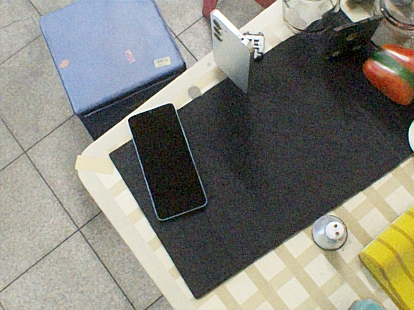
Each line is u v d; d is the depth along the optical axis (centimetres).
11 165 155.2
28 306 143.5
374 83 72.7
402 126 74.7
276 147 75.3
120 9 118.1
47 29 118.2
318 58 78.5
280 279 70.7
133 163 76.4
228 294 70.7
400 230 69.3
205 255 72.0
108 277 143.9
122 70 113.9
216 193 74.2
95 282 143.8
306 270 70.7
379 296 69.1
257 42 78.7
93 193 76.1
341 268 70.4
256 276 71.0
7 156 156.1
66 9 119.2
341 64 78.0
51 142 156.2
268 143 75.6
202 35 161.8
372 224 71.7
